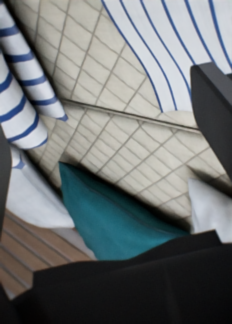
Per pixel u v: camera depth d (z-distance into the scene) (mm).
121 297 56
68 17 560
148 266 60
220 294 55
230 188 617
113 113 705
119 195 892
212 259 60
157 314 53
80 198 904
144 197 863
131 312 54
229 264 58
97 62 595
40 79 666
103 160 862
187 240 65
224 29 390
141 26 469
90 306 56
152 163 723
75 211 925
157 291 56
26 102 653
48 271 63
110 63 575
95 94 672
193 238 65
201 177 652
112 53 554
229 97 100
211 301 54
